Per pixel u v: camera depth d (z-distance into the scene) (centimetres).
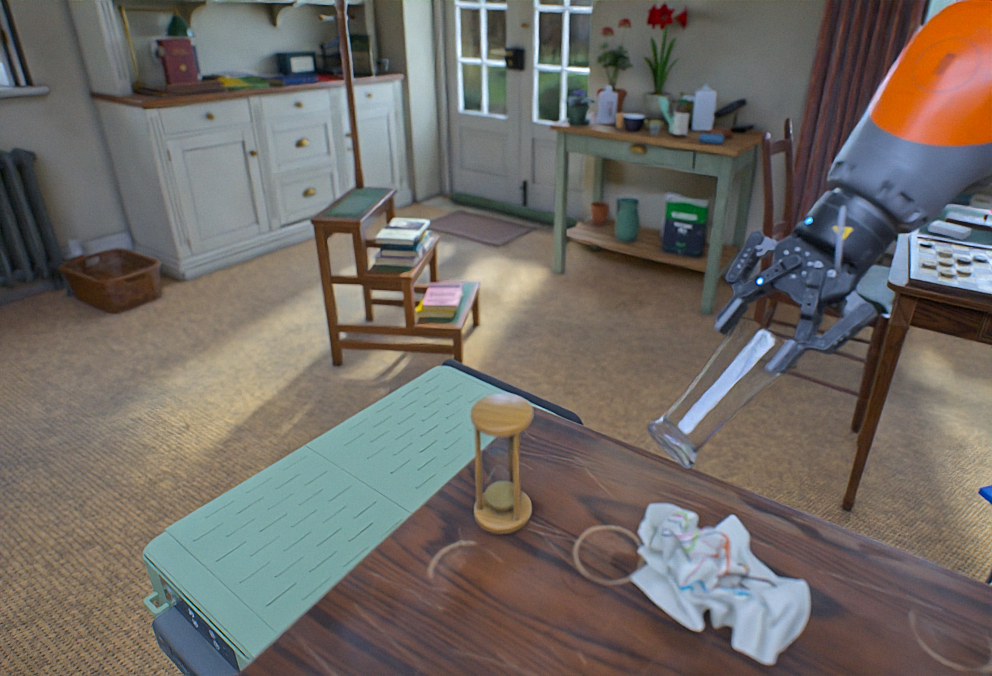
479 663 46.6
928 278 145.1
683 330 268.6
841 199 55.1
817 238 55.3
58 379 220.1
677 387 228.1
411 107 398.8
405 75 391.6
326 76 358.7
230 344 245.8
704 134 259.7
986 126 50.2
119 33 288.0
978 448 201.4
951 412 219.3
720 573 48.5
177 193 287.1
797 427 208.5
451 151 432.4
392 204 245.3
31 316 261.4
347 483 111.7
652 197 332.0
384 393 218.7
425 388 139.7
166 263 299.0
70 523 161.3
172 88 273.9
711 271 274.9
